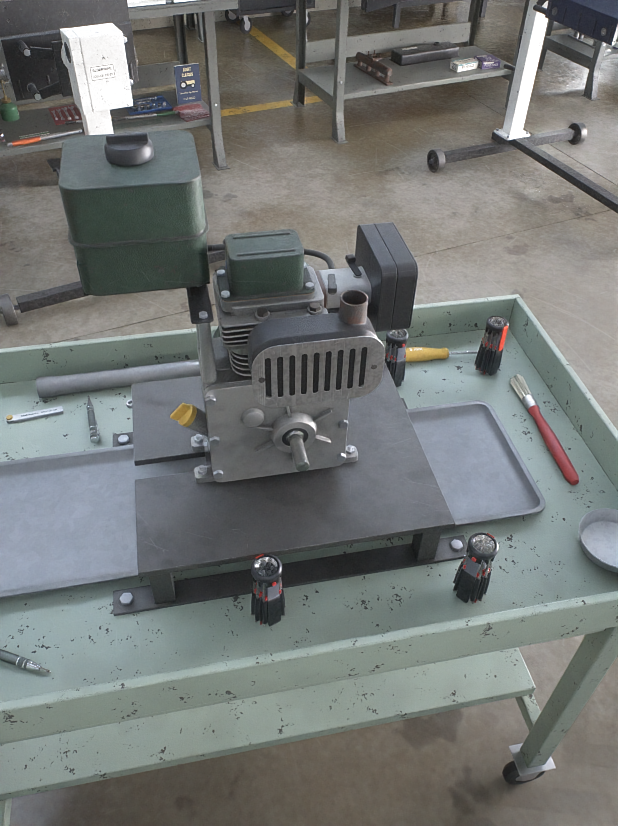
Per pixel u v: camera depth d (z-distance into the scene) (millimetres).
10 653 965
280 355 788
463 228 3512
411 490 1058
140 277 860
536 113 4616
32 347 1345
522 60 3732
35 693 938
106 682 951
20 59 2497
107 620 1017
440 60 4613
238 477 1045
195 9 3346
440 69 4487
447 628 935
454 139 4292
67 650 983
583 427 1293
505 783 1646
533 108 4678
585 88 4831
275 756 1680
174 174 801
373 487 1061
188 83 3941
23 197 3663
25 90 2566
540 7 3422
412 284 888
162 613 1027
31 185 3761
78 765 1403
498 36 5803
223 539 987
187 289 887
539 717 1451
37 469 1212
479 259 3305
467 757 1686
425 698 1513
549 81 5055
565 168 3718
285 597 1050
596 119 4560
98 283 854
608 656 1202
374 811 1598
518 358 1466
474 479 1218
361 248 949
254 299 867
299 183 3833
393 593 1058
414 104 4691
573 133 4190
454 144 4239
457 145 4229
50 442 1269
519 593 1062
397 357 1330
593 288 3146
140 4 3252
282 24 5937
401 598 1052
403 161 4056
